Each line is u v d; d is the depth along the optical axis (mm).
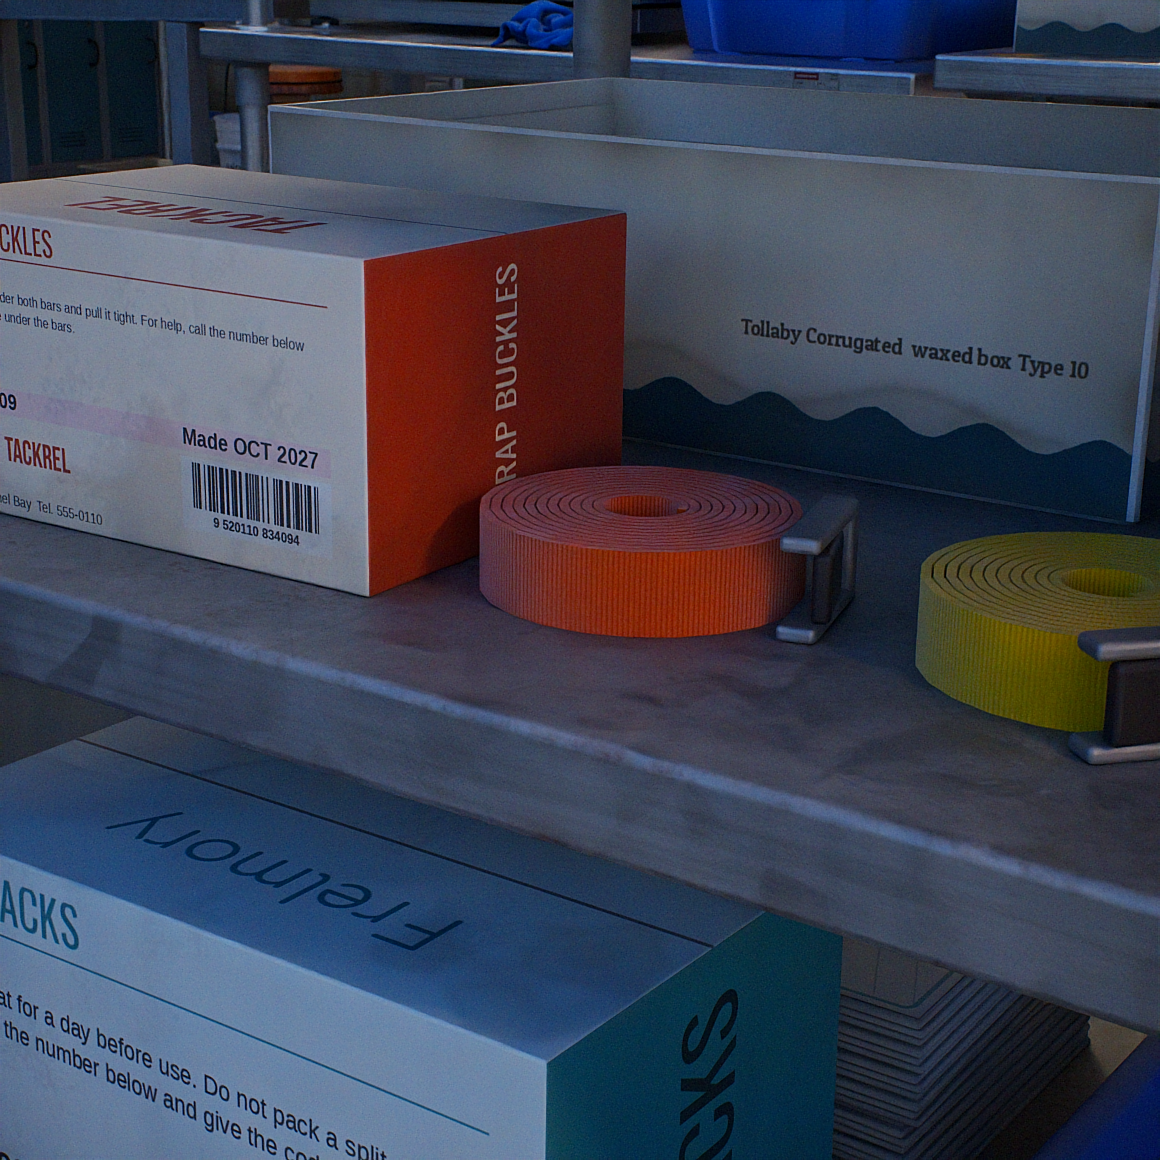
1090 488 726
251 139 2934
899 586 653
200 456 656
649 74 2498
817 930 744
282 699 585
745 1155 730
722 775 506
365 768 572
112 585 640
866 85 2340
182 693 608
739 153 773
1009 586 569
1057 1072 1005
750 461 803
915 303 747
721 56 2545
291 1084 681
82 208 689
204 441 653
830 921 494
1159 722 514
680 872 517
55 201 703
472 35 2892
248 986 683
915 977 891
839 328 766
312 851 749
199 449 655
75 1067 745
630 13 1157
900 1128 871
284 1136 689
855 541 630
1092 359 715
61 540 685
